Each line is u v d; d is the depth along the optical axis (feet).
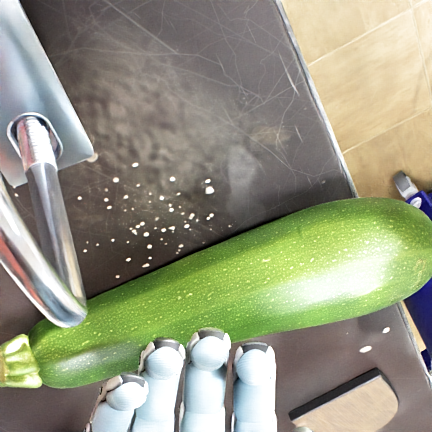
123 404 0.856
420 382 1.742
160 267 1.169
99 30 0.817
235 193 1.077
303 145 1.034
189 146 0.984
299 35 4.221
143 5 0.807
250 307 1.073
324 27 4.220
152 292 1.105
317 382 1.613
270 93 0.946
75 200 1.011
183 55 0.870
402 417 1.880
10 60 0.723
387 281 1.047
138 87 0.890
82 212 1.032
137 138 0.951
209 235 1.137
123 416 0.912
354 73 4.540
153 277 1.128
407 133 5.071
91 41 0.826
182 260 1.124
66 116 0.792
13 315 1.175
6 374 1.138
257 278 1.059
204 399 0.971
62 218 0.733
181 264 1.116
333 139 1.044
